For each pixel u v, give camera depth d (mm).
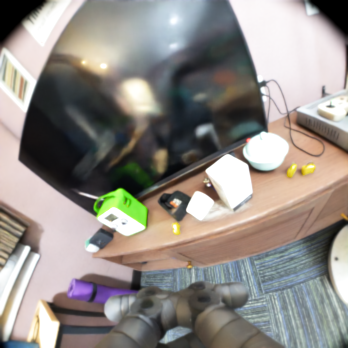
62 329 192
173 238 372
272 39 233
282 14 155
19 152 319
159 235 412
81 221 739
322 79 279
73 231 662
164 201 469
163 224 435
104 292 536
